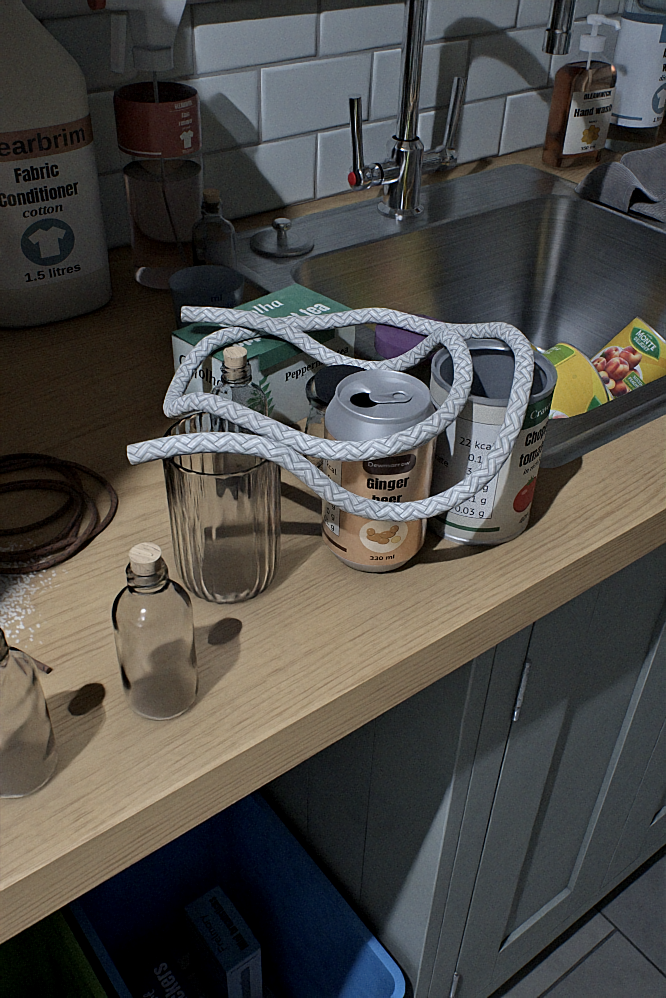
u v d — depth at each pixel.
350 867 0.987
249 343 0.658
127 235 0.965
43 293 0.808
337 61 1.013
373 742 0.836
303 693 0.501
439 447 0.576
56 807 0.442
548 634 0.711
